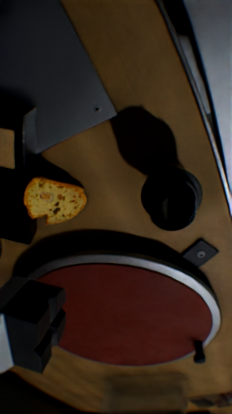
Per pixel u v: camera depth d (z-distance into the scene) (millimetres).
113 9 163
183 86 191
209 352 422
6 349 54
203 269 301
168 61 181
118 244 293
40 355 54
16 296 58
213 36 284
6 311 52
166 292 291
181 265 296
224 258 287
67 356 496
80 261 281
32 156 231
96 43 179
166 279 278
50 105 210
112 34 174
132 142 224
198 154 222
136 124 214
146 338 359
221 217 256
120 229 281
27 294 59
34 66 192
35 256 324
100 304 320
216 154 219
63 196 247
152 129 215
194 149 220
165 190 182
